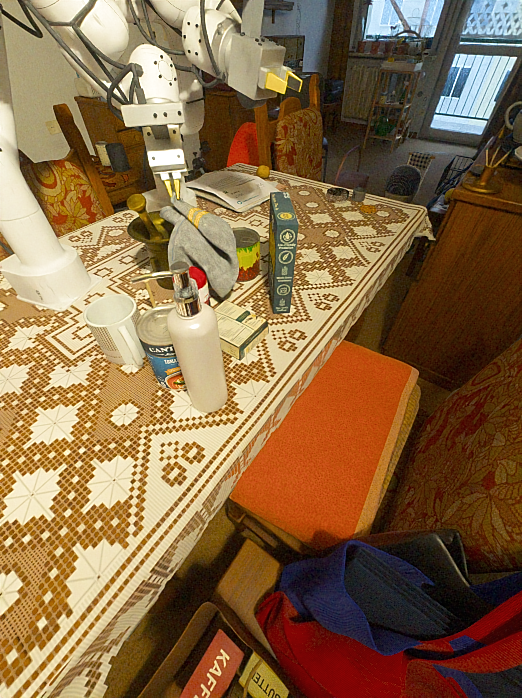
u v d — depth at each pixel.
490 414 0.427
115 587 0.318
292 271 0.544
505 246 0.940
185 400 0.478
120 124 2.038
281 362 0.527
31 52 1.802
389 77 4.040
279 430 0.663
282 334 0.579
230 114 2.668
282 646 0.435
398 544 0.376
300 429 0.664
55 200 0.833
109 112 1.959
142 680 0.783
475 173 0.977
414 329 1.309
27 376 0.508
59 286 0.607
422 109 4.144
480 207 0.916
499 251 0.957
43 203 0.815
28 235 0.543
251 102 0.512
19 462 0.410
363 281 0.691
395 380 0.724
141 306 0.633
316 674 0.377
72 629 0.299
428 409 1.334
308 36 3.664
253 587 0.569
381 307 1.804
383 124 3.799
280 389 0.495
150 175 2.374
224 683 0.376
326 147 2.483
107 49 0.446
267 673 0.426
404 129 3.959
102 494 0.383
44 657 0.282
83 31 0.423
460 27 3.546
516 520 0.291
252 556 0.601
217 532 1.010
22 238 0.542
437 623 0.314
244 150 1.683
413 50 3.393
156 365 0.448
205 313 0.343
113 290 0.671
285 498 0.580
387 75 3.650
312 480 0.592
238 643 0.430
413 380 0.724
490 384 0.483
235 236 0.665
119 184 1.935
